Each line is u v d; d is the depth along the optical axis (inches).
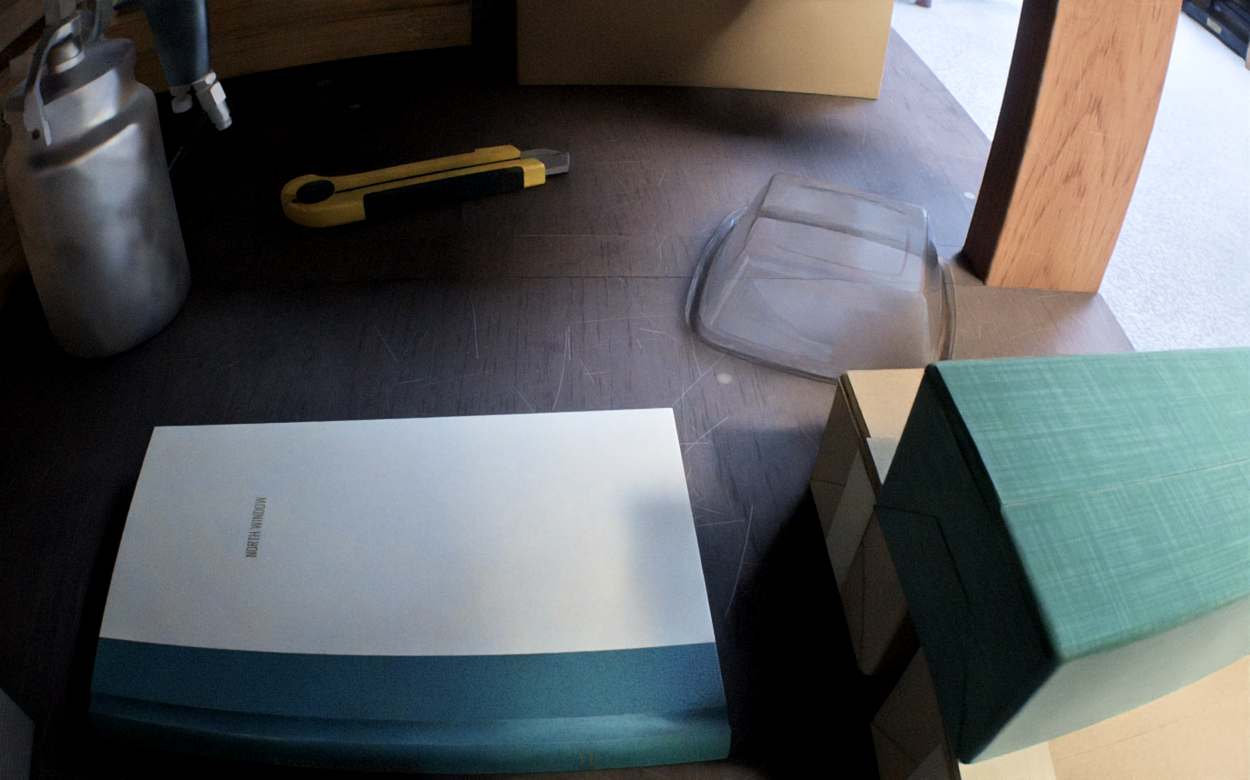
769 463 14.23
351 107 23.52
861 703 11.03
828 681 11.30
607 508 12.38
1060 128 15.38
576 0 22.70
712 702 10.18
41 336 15.89
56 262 13.45
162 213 15.01
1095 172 16.09
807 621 12.03
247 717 9.56
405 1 25.60
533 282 17.49
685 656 10.66
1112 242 17.41
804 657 11.59
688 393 15.35
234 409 14.59
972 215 18.62
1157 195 34.65
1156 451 7.89
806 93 25.05
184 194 20.09
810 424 14.91
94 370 15.16
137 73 24.62
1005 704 6.97
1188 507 7.33
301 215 18.54
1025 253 17.63
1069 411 8.29
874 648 10.86
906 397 11.91
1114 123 15.20
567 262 18.02
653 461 13.05
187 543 11.40
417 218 19.13
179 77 13.26
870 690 11.17
